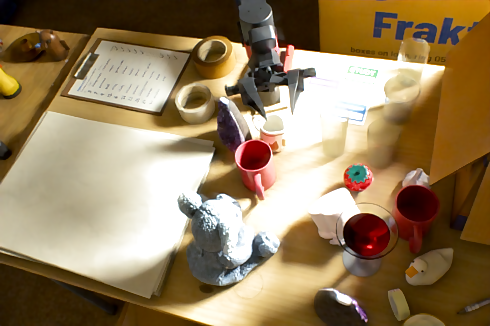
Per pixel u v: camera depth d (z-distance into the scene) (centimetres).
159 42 137.0
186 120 119.0
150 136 116.0
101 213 106.9
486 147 72.0
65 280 102.9
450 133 84.7
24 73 145.7
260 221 102.4
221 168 111.1
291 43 231.8
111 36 141.8
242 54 129.0
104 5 271.6
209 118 119.2
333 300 77.3
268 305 92.8
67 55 146.7
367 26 132.3
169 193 106.6
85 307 179.0
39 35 138.8
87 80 133.1
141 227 103.3
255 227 101.9
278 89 114.4
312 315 90.4
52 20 272.4
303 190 104.5
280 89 119.1
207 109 116.5
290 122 114.6
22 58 148.6
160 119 121.9
